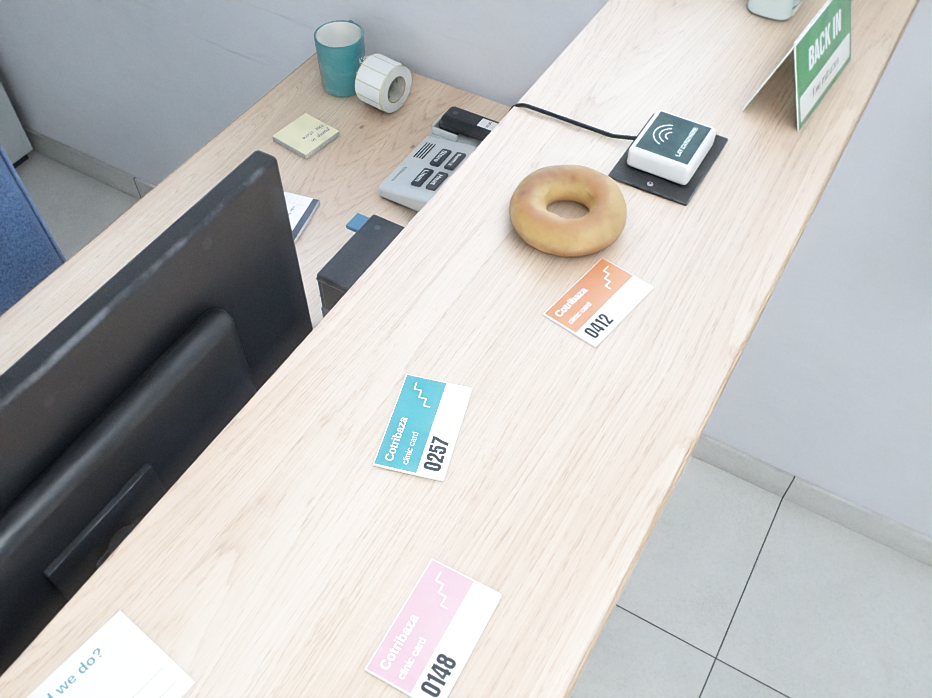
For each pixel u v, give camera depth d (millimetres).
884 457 1621
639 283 748
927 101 1131
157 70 1969
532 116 891
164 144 2171
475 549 601
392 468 639
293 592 583
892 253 1313
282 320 781
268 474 638
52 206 2405
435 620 569
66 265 1249
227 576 590
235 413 728
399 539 606
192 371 650
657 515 617
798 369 1579
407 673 548
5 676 550
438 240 784
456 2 1410
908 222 1264
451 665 551
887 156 1211
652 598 1715
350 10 1541
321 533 609
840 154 854
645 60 950
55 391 568
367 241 1096
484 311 732
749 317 727
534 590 583
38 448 576
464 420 666
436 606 575
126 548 603
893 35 977
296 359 702
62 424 586
